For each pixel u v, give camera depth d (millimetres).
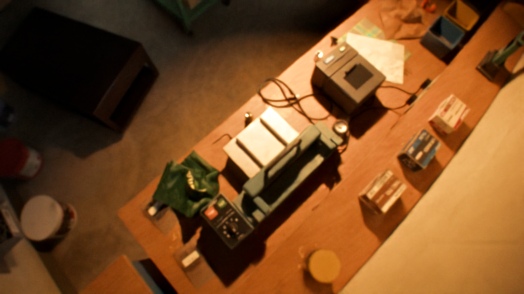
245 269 921
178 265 925
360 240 723
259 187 874
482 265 344
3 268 1230
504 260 313
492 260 334
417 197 757
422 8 1282
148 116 2085
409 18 1220
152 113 2093
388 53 1189
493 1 1315
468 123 828
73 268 1733
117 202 1878
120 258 885
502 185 454
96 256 1761
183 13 1999
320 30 2330
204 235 957
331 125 1086
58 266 1706
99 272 1728
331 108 1102
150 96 2140
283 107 1112
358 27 1236
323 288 686
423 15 1268
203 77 2190
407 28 1218
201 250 941
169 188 966
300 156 953
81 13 2438
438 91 865
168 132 2042
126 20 2392
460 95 860
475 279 334
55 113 2104
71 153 1995
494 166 533
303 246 720
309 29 2334
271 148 974
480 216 443
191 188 925
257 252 938
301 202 991
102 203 1876
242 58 2244
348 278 692
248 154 967
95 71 1692
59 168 1958
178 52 2269
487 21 966
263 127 999
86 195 1894
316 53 1140
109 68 1697
